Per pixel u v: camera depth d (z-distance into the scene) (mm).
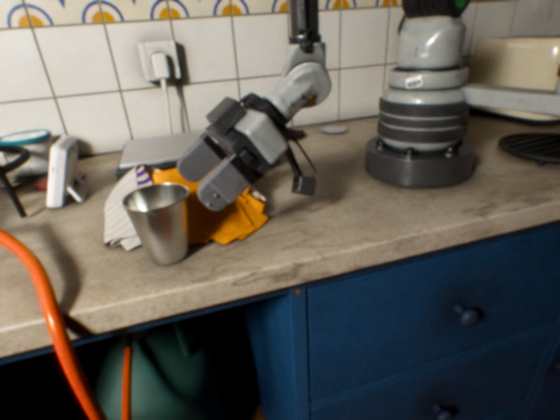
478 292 573
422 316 557
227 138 383
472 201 514
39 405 699
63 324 342
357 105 1007
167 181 499
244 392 1160
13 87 759
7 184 529
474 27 1011
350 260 430
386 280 499
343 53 934
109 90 813
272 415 866
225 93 889
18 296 382
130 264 424
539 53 792
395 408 647
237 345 1234
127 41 784
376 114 1036
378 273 489
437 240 460
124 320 373
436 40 505
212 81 872
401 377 611
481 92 509
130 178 541
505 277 577
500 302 603
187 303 387
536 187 542
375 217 489
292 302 465
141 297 369
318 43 392
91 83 797
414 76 525
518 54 836
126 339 717
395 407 645
